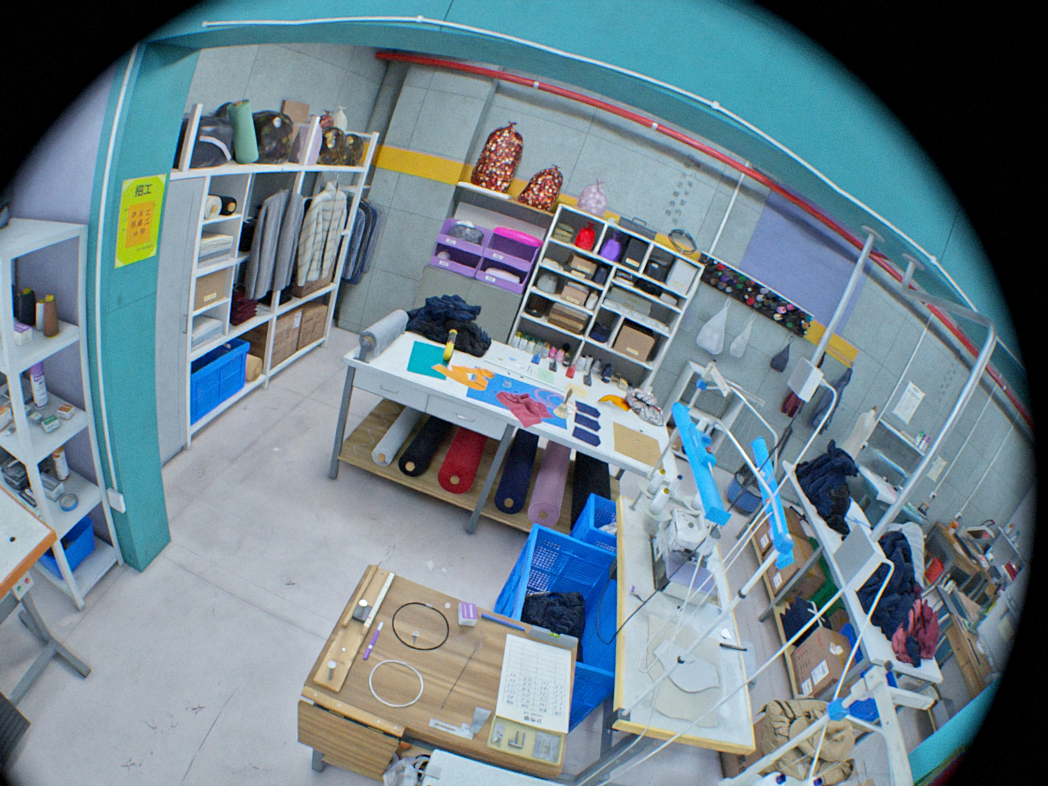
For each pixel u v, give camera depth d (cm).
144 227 119.0
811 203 317.8
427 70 314.3
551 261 385.9
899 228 66.5
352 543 257.0
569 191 375.1
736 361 422.3
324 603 221.3
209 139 165.1
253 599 208.8
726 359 424.1
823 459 292.7
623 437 267.2
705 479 118.5
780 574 301.6
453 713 120.0
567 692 134.9
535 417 250.4
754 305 384.6
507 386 270.5
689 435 139.8
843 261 336.3
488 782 104.4
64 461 156.9
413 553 265.2
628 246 360.8
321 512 267.4
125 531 179.3
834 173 66.1
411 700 119.5
